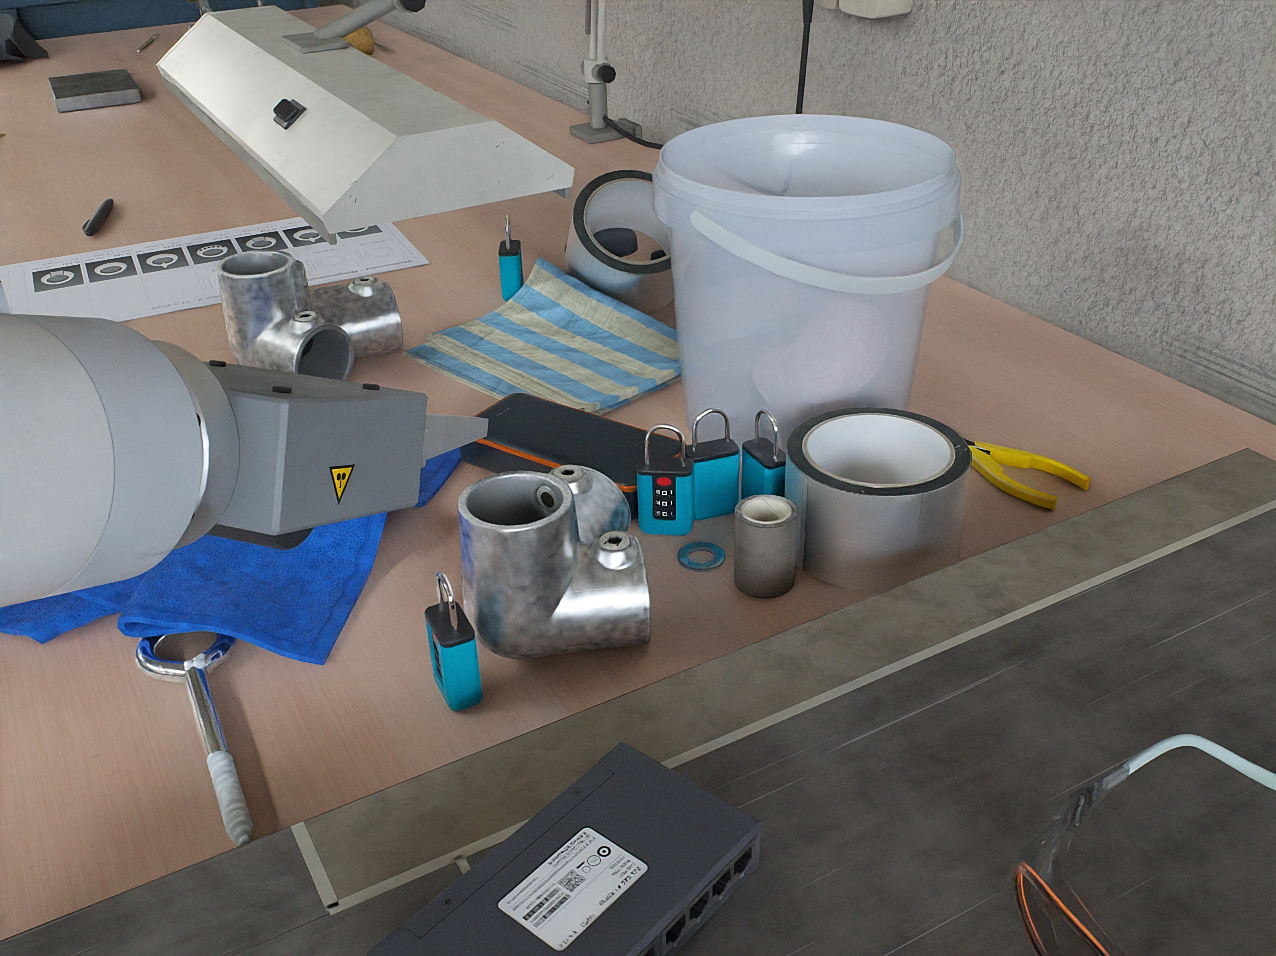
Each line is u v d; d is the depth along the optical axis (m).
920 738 0.555
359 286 1.001
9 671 0.686
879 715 0.569
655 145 1.550
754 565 0.714
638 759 0.510
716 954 0.458
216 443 0.363
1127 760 0.539
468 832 0.514
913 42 1.194
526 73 2.000
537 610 0.642
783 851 0.500
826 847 0.501
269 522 0.373
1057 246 1.105
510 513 0.676
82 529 0.312
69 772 0.615
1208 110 0.935
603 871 0.460
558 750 0.555
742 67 1.459
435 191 0.799
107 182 1.498
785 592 0.727
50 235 1.332
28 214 1.398
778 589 0.723
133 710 0.655
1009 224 1.149
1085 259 1.080
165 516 0.341
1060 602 0.639
